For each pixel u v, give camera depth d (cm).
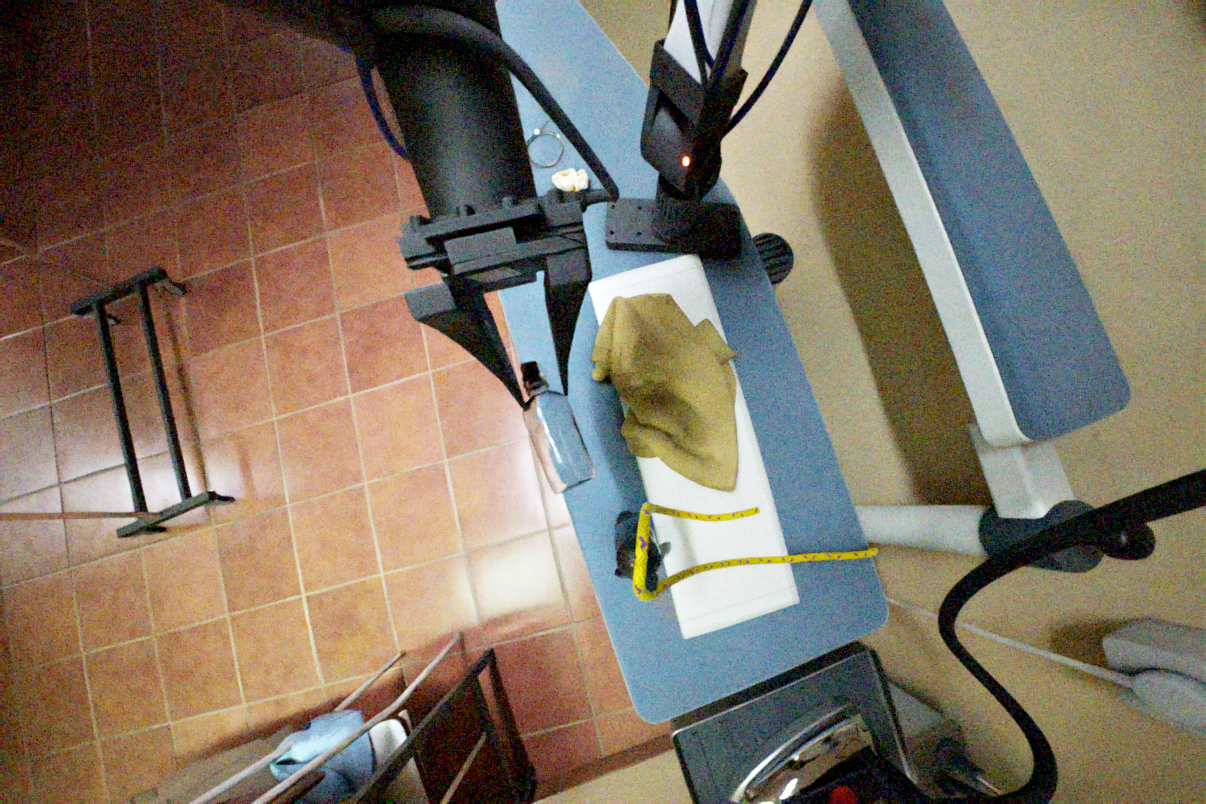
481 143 11.1
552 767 123.6
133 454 118.5
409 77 9.9
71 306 119.3
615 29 58.1
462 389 130.5
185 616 125.9
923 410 40.7
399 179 135.1
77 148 136.1
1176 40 17.2
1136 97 19.1
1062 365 21.5
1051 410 21.4
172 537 127.7
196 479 128.7
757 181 54.9
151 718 123.9
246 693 124.5
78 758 122.9
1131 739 29.5
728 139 57.9
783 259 45.2
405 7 8.5
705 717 38.5
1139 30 18.2
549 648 125.8
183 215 134.4
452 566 127.2
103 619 125.7
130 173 135.4
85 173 135.4
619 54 41.5
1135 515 14.0
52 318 132.0
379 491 128.6
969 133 22.3
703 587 37.8
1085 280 24.0
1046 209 22.1
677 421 35.1
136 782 122.6
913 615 53.0
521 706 124.7
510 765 123.5
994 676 41.9
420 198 134.6
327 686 124.8
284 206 134.5
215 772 98.3
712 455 37.6
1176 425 21.9
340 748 65.8
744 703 38.3
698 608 37.7
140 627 125.7
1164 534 24.0
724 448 37.6
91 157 135.9
